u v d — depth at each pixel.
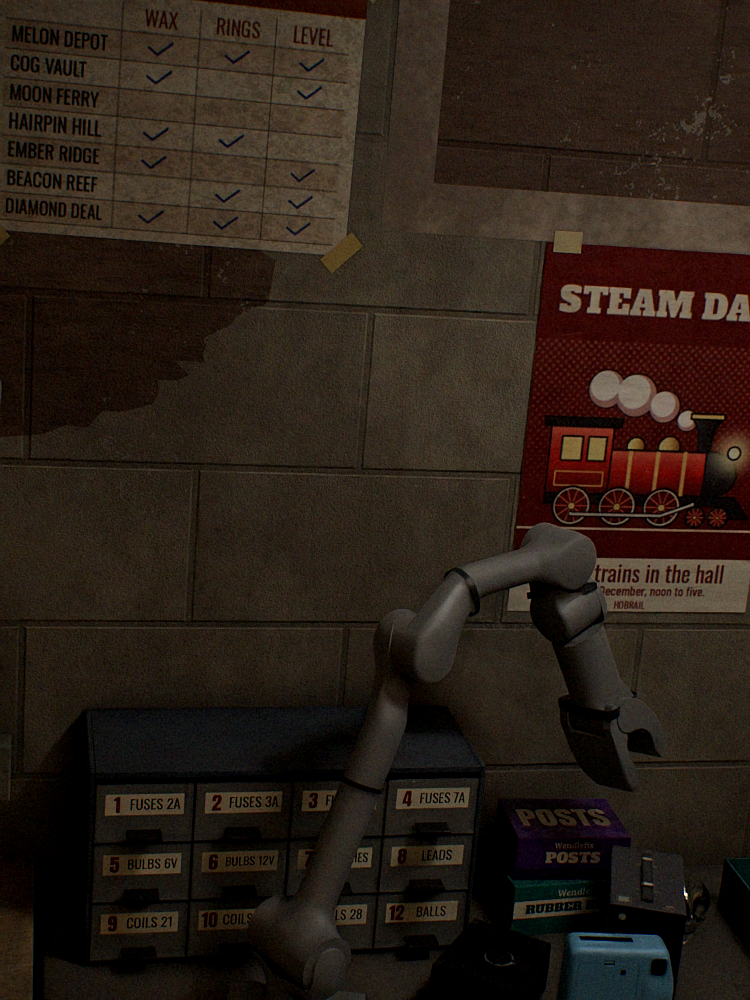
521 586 1.973
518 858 1.910
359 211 1.802
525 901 1.910
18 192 1.713
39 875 1.939
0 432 1.780
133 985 1.747
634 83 1.831
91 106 1.705
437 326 1.860
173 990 1.744
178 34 1.705
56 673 1.873
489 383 1.893
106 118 1.712
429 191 1.813
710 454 1.981
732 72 1.854
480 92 1.795
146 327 1.784
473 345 1.876
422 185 1.809
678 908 1.758
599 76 1.820
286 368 1.833
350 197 1.795
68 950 1.806
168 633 1.890
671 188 1.876
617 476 1.961
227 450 1.844
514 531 1.953
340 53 1.748
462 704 2.003
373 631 1.948
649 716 1.842
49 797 1.914
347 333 1.838
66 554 1.836
